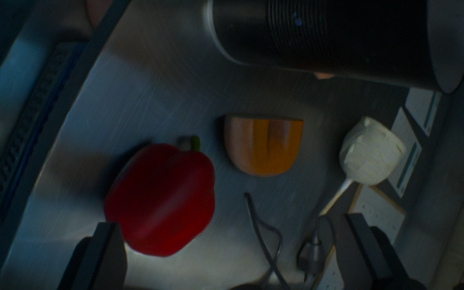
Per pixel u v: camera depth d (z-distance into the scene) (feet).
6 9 2.945
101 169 1.009
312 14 0.844
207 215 0.999
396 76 0.796
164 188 0.900
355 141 1.579
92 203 1.011
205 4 1.102
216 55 1.172
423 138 2.351
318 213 1.714
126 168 0.957
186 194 0.908
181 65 1.101
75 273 0.372
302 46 0.917
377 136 1.532
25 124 2.499
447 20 0.897
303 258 1.614
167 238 0.938
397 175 2.184
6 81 2.517
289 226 1.596
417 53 0.698
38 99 2.492
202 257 1.319
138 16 0.976
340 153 1.643
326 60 0.905
